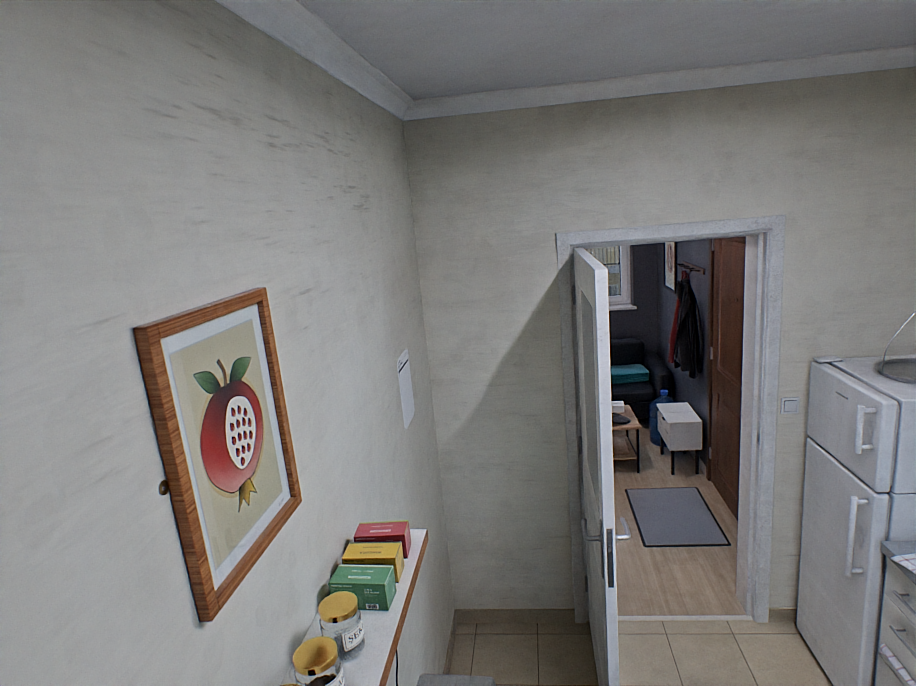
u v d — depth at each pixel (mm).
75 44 699
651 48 1949
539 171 2574
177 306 868
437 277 2736
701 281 4388
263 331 1112
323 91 1567
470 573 3110
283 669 1137
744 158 2477
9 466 579
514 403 2851
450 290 2745
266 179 1191
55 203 655
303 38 1391
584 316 2424
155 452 799
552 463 2908
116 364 735
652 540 3765
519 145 2556
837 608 2457
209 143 984
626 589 3331
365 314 1834
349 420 1619
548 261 2666
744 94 2418
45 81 651
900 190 2447
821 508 2547
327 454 1438
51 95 658
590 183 2565
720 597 3200
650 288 5945
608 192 2566
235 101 1082
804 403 2708
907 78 2344
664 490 4376
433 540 2707
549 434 2872
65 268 664
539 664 2849
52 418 634
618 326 6073
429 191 2643
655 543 3730
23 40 625
